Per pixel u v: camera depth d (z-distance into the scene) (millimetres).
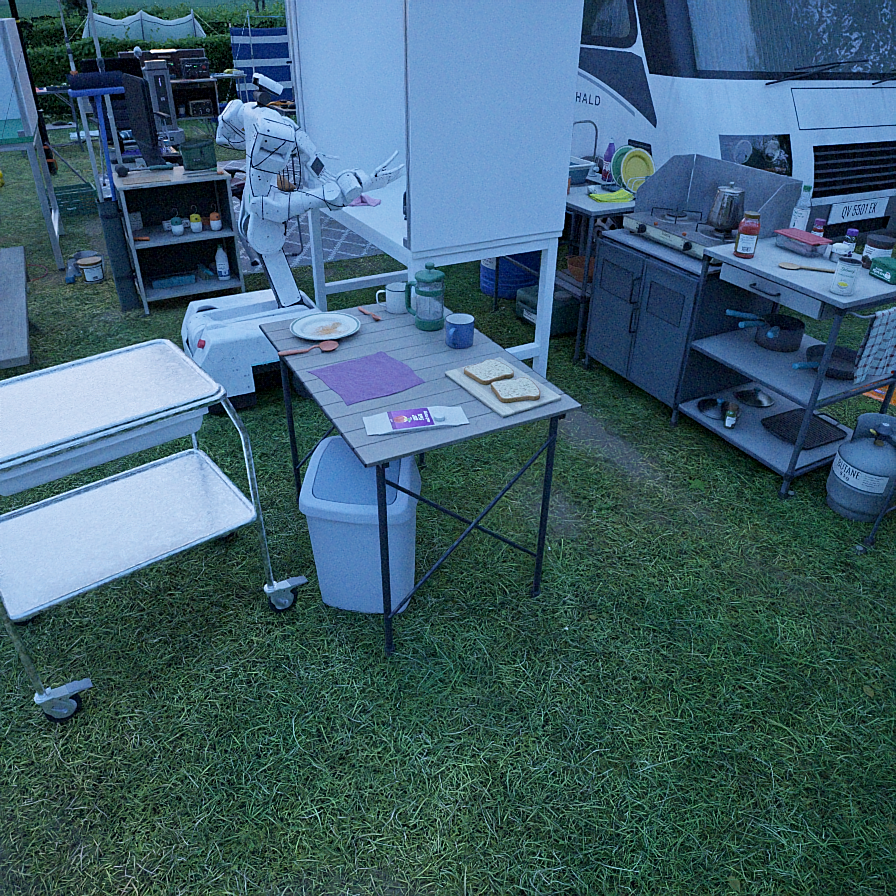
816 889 1466
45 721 1814
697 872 1520
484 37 2442
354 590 2103
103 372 1815
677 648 2065
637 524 2540
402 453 1643
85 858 1519
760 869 1509
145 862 1518
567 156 2846
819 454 2737
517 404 1822
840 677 1974
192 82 8738
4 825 1573
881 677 1973
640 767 1739
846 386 2585
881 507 2514
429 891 1484
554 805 1648
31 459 1491
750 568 2359
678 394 3039
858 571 2324
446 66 2428
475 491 2696
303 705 1882
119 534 1878
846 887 1483
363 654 2025
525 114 2665
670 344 2990
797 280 2412
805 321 4163
